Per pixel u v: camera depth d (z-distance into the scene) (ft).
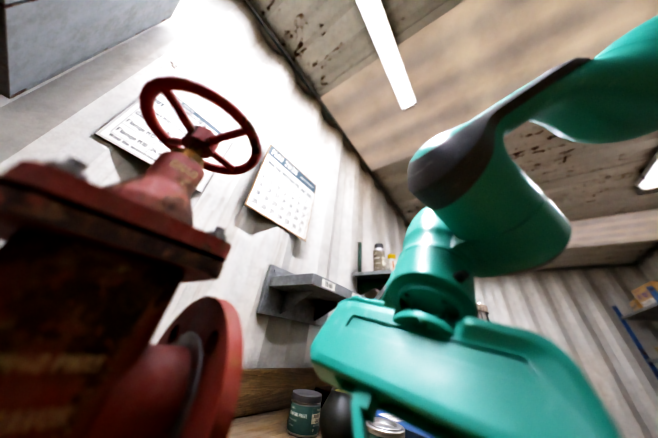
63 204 0.404
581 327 8.888
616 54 0.768
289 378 2.016
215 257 0.600
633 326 8.210
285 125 3.398
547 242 0.629
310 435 1.414
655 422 7.018
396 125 4.721
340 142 4.839
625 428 7.249
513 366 0.464
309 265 2.913
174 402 0.466
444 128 4.651
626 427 7.239
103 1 1.171
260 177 2.491
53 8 0.951
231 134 0.760
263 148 2.786
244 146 2.436
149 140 1.633
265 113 2.902
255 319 1.989
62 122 1.289
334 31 3.405
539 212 0.628
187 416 0.452
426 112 4.409
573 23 3.027
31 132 1.192
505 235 0.654
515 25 3.111
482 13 3.089
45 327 0.355
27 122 1.205
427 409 0.441
